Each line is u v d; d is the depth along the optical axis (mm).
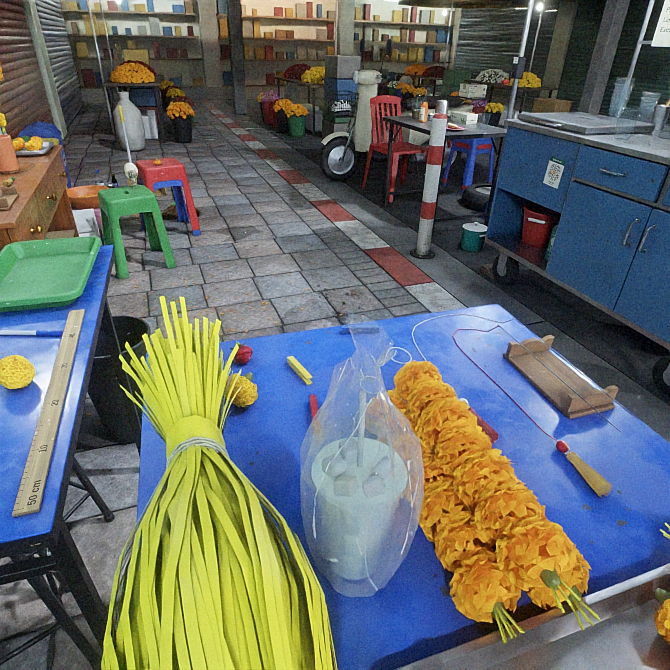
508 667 416
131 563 303
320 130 7377
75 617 1153
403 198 4319
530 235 2650
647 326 1892
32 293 996
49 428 650
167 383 477
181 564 278
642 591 467
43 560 678
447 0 10712
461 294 2689
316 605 310
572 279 2212
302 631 302
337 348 849
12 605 1166
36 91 5521
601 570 498
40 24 6093
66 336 850
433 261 3086
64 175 2193
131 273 2831
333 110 4397
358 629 443
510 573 415
